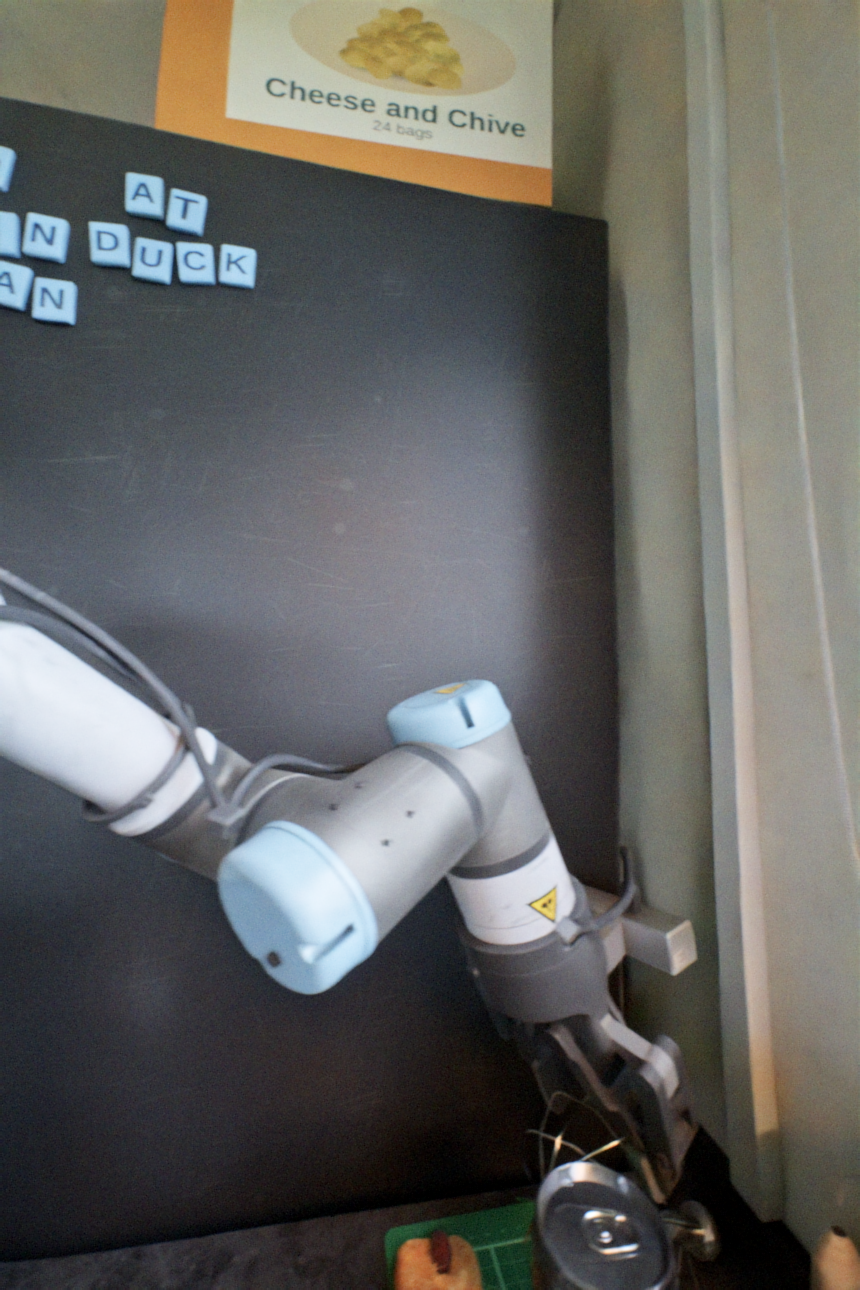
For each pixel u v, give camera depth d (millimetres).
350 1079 367
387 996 378
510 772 253
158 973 354
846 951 267
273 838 182
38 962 343
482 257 465
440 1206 326
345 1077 367
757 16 362
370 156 468
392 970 381
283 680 392
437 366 444
